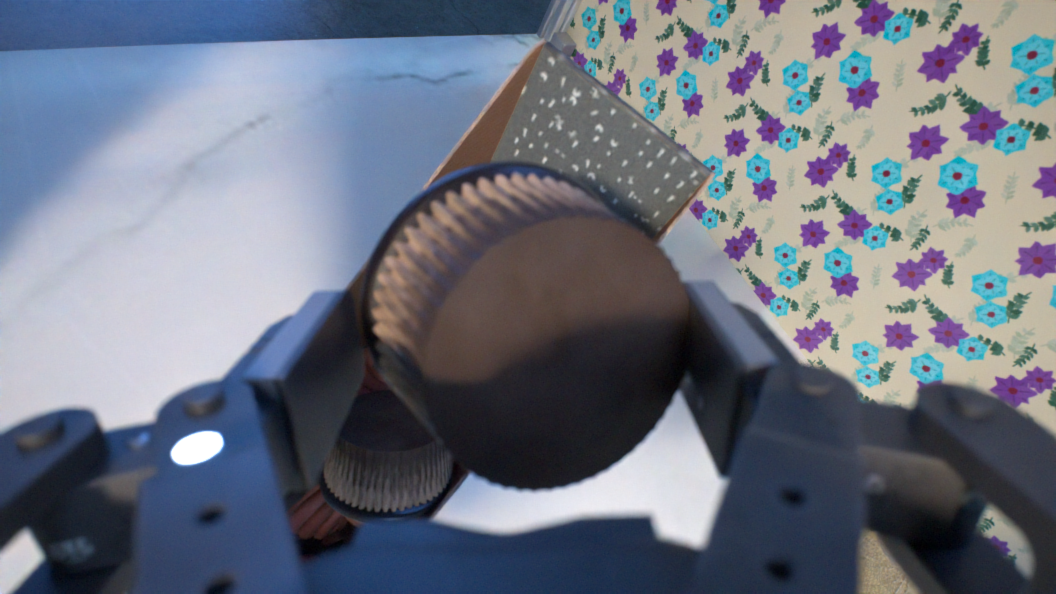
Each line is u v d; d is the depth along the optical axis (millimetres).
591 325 101
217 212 502
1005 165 508
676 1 707
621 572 52
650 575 51
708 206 763
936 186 555
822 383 75
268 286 485
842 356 683
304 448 91
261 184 535
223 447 68
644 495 524
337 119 617
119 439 77
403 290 105
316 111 611
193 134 534
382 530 58
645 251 101
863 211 615
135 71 545
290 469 89
